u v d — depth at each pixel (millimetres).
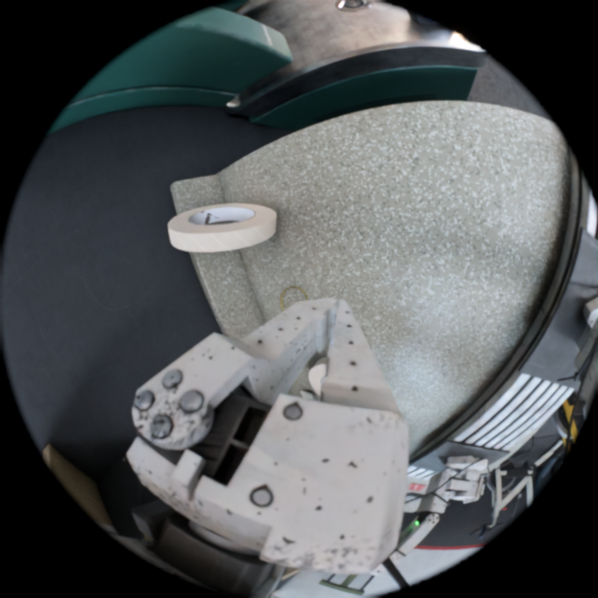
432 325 211
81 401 125
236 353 52
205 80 149
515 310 142
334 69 161
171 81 117
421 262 188
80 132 76
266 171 228
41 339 87
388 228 191
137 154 167
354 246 221
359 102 280
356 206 197
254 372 53
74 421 106
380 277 222
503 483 714
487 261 146
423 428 298
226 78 163
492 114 70
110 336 175
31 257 71
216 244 174
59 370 105
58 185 83
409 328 230
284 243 271
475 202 129
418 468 316
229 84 182
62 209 100
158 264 230
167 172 214
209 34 59
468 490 162
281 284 311
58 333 111
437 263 179
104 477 107
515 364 146
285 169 215
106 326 171
